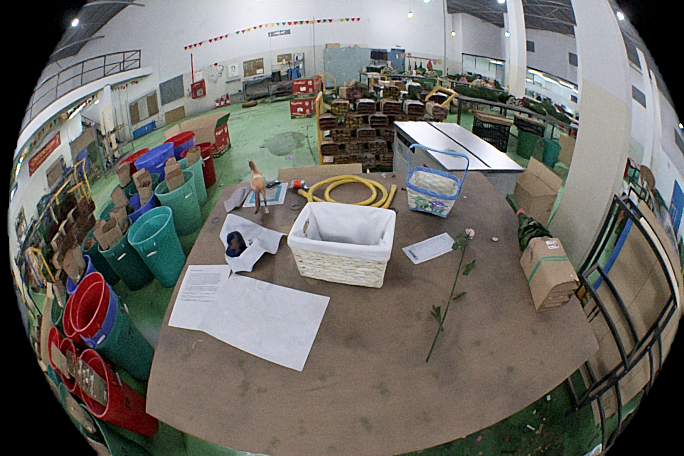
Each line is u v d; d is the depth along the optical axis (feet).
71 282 2.645
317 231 2.331
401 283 2.128
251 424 1.100
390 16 36.694
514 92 23.456
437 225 2.755
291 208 3.042
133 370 2.467
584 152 4.020
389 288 2.090
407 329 1.759
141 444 1.251
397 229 2.715
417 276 2.182
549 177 4.820
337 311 1.916
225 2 18.707
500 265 2.209
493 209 2.999
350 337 1.725
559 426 1.679
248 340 1.655
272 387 1.367
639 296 1.312
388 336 1.721
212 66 24.271
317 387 1.395
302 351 1.616
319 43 26.821
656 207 3.235
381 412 1.234
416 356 1.566
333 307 1.948
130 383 2.494
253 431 1.056
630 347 1.117
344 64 28.244
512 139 14.425
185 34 19.474
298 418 1.190
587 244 4.366
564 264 1.635
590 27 1.512
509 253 2.333
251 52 25.019
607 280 2.284
